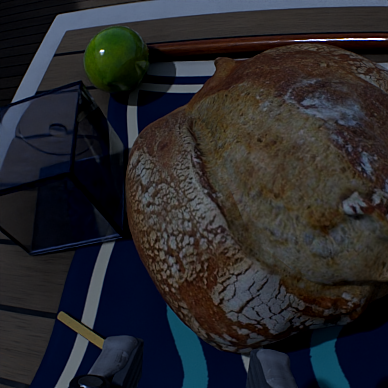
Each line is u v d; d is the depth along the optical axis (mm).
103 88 381
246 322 231
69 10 1621
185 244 233
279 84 239
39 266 337
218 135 242
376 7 402
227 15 439
